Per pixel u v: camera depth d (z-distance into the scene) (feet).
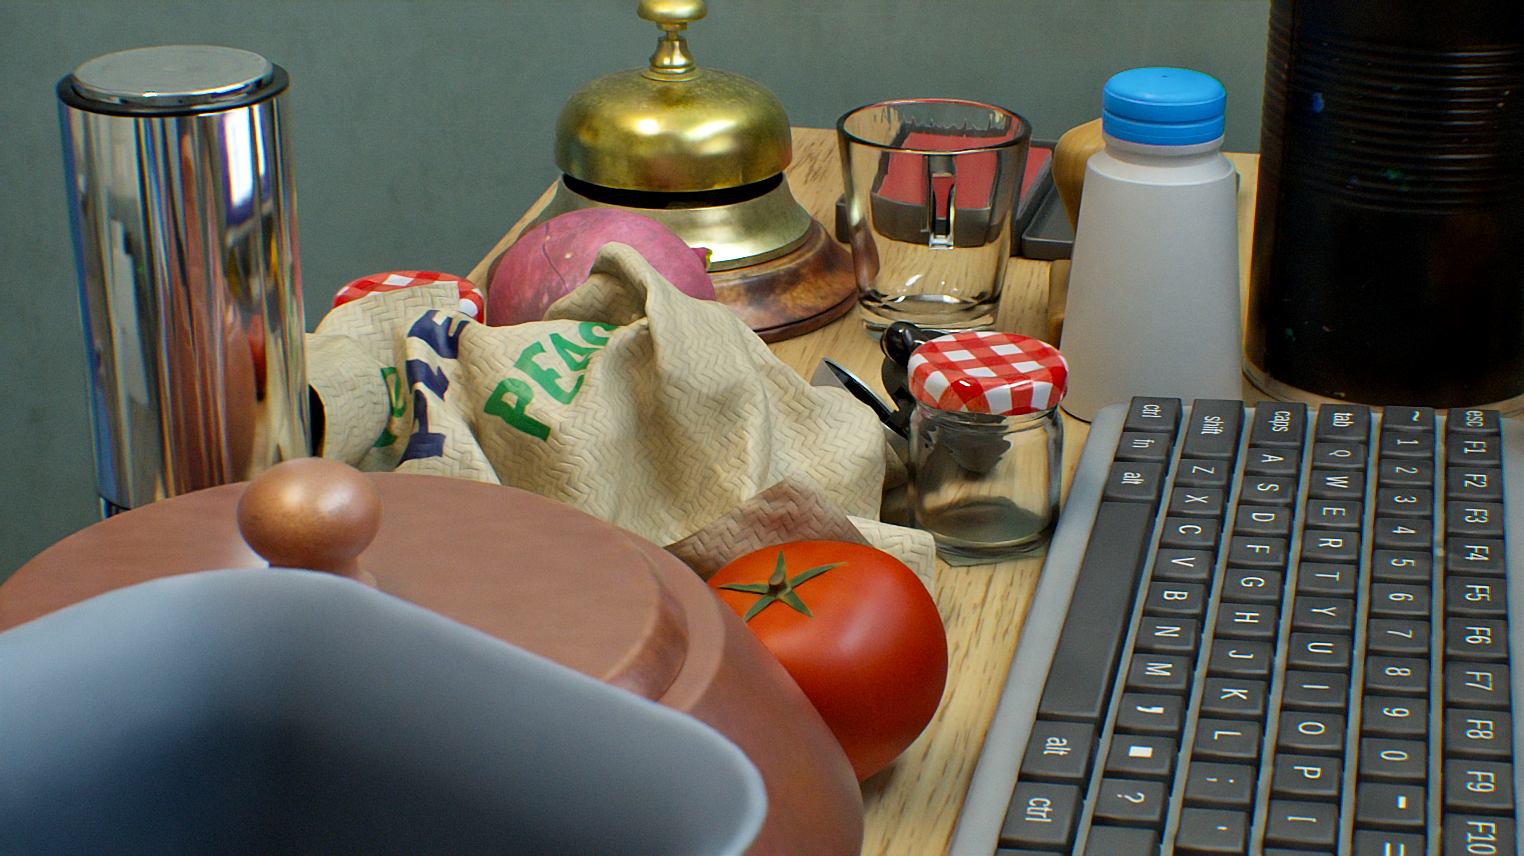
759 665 1.832
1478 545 2.406
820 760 1.824
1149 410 2.747
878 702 2.069
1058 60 4.045
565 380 2.403
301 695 1.426
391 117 4.289
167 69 2.104
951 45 4.069
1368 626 2.272
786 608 2.096
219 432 2.131
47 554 1.860
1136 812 1.998
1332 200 2.827
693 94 3.133
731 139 3.103
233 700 1.432
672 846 1.261
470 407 2.422
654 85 3.150
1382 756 2.058
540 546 1.874
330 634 1.424
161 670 1.421
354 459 2.351
